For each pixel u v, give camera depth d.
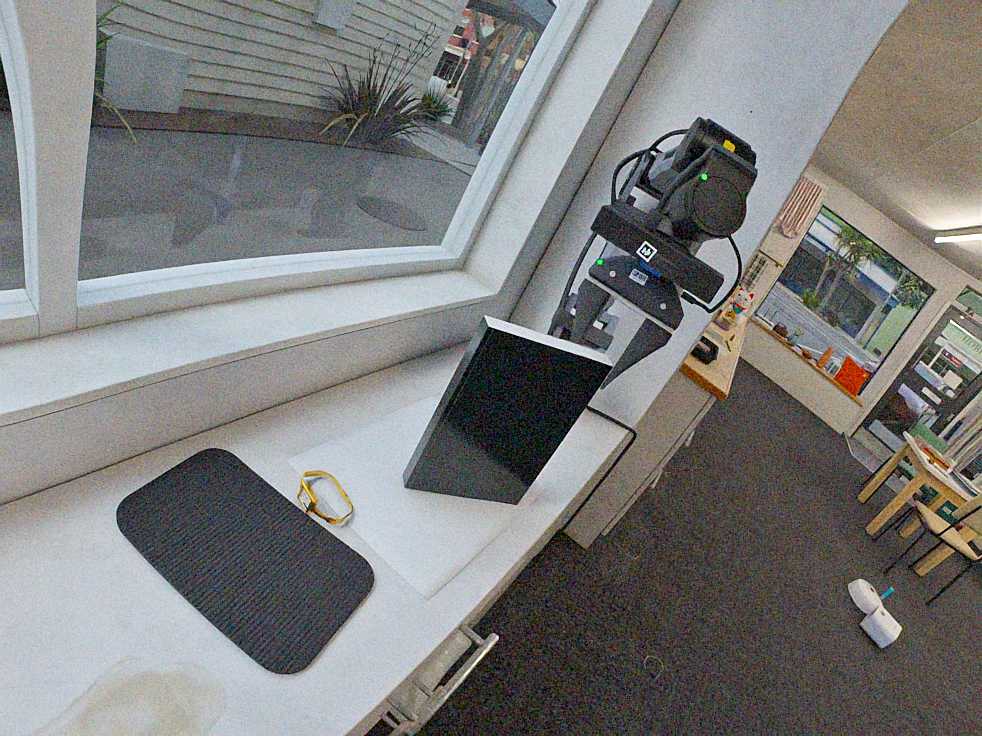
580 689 1.318
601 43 0.683
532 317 0.968
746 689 1.527
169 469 0.413
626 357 0.496
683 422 1.567
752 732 1.365
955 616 2.745
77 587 0.285
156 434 0.416
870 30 0.563
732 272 0.768
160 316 0.435
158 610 0.307
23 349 0.316
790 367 5.385
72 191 0.296
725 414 3.774
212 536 0.379
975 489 2.772
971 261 3.839
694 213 0.407
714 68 0.695
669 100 0.747
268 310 0.530
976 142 2.054
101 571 0.304
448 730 1.067
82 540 0.313
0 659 0.238
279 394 0.548
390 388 0.678
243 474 0.448
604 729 1.222
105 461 0.374
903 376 4.900
